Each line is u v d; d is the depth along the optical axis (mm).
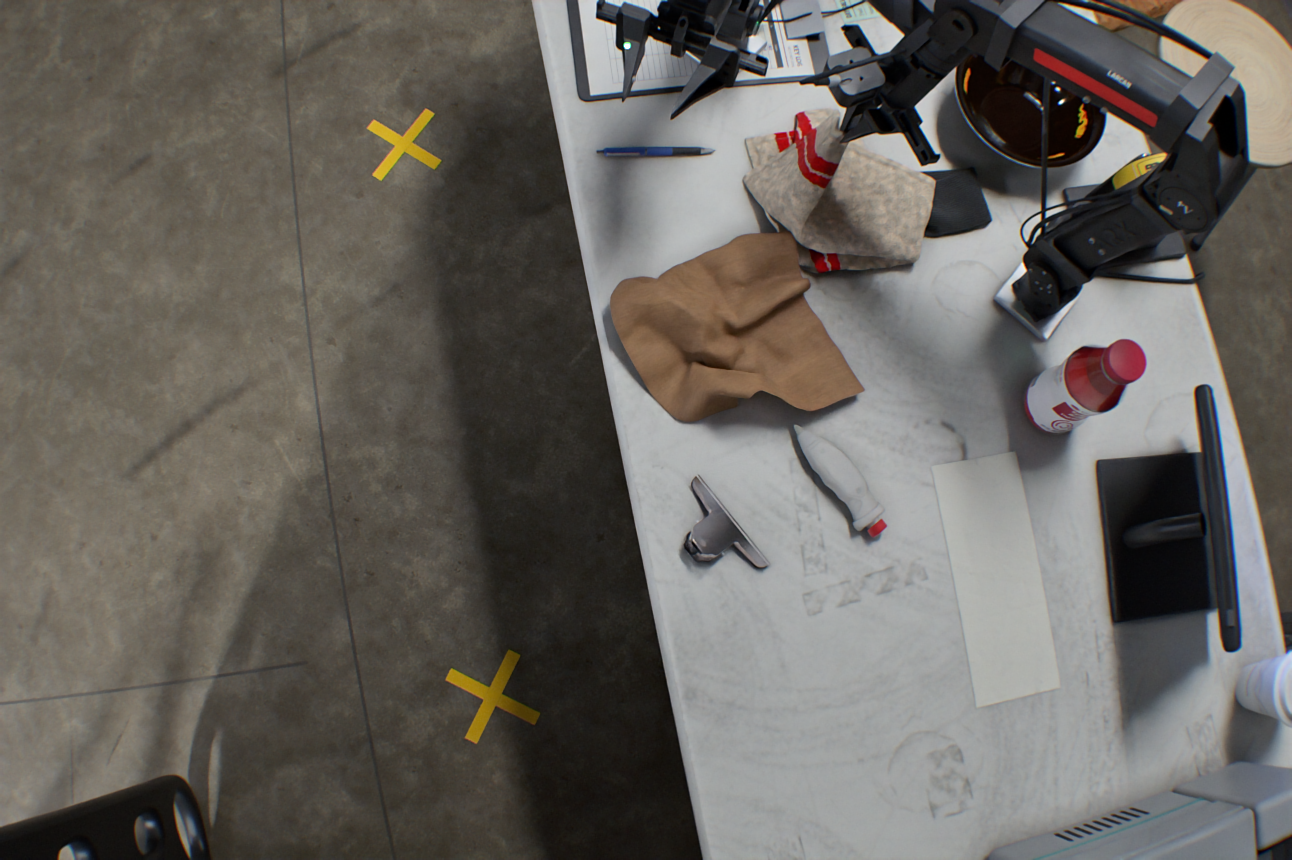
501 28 2055
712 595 1089
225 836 1719
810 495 1111
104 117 2020
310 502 1850
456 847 1723
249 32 2059
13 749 1740
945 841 1033
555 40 1227
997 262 1169
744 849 1033
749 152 1190
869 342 1147
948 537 1101
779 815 1040
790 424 1127
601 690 1783
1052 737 1055
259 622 1803
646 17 896
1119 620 1072
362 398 1891
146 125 2014
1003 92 1212
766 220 1177
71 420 1879
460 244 1954
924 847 1032
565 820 1735
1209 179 726
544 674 1789
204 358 1906
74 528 1835
